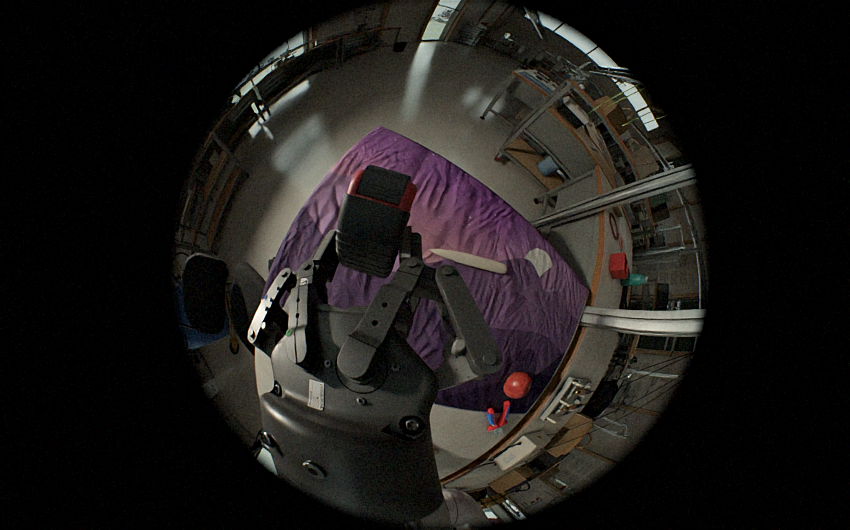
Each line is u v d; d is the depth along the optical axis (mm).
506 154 1163
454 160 1176
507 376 328
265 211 763
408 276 85
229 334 424
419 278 89
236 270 329
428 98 1180
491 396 315
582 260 627
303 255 242
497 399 319
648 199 418
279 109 642
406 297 72
